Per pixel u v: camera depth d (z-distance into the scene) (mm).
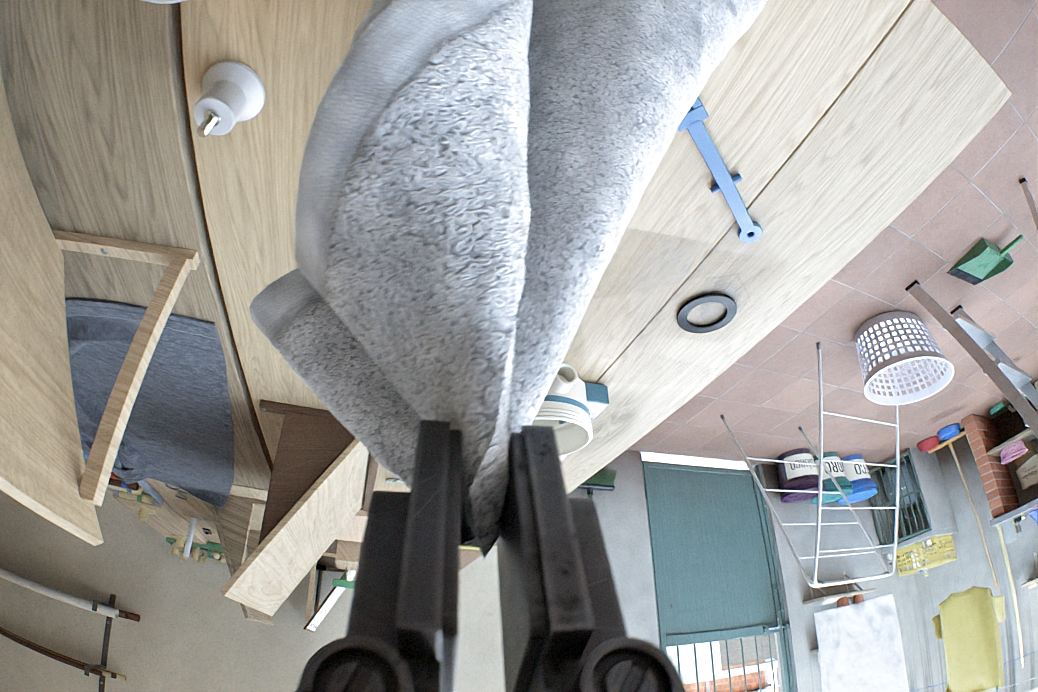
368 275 83
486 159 75
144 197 356
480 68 75
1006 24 699
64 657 1327
